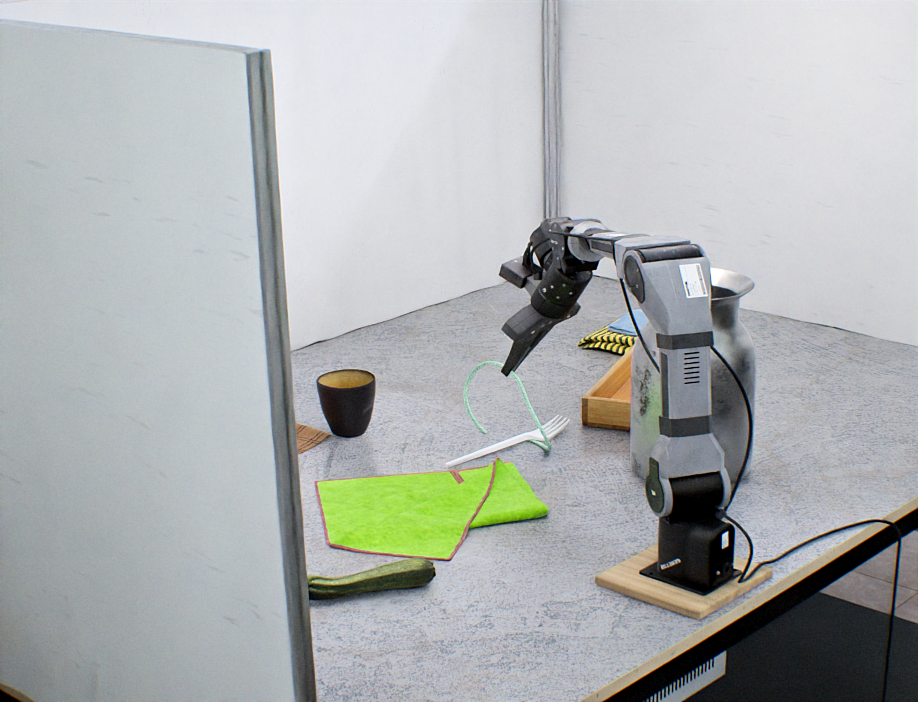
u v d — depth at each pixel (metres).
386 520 2.201
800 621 3.022
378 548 2.146
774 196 2.961
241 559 1.453
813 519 2.203
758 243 3.011
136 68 1.339
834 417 2.548
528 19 3.133
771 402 2.615
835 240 2.906
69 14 2.412
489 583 2.052
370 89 2.882
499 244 3.221
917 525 2.311
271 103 1.278
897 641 2.938
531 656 1.878
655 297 1.925
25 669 1.789
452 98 3.036
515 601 2.005
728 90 2.957
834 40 2.785
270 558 1.417
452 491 2.277
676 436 1.952
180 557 1.506
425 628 1.946
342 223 2.917
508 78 3.132
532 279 2.322
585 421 2.530
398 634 1.933
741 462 2.311
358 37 2.834
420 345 2.912
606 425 2.520
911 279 2.821
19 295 1.568
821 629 2.991
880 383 2.684
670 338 1.919
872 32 2.732
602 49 3.115
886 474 2.337
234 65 1.261
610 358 2.827
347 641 1.919
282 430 1.371
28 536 1.688
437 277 3.121
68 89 1.416
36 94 1.447
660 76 3.044
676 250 1.957
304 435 2.515
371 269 2.992
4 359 1.615
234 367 1.376
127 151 1.383
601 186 3.218
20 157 1.496
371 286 3.003
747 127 2.950
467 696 1.798
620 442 2.474
